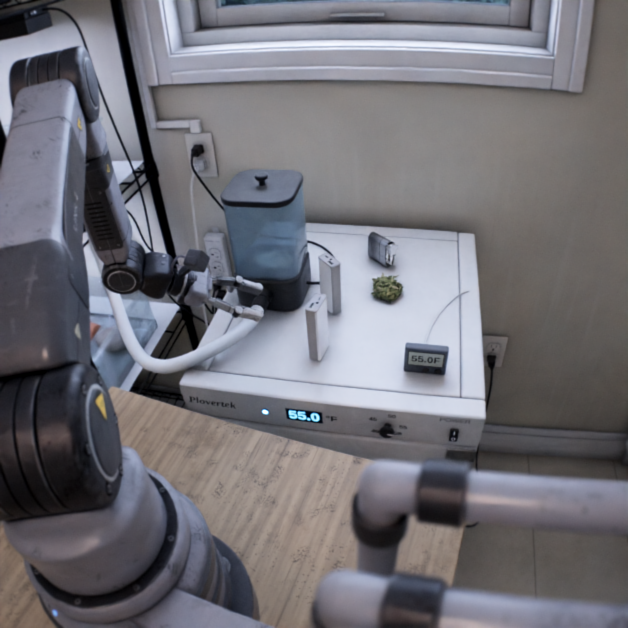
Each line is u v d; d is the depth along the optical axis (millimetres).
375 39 1037
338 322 955
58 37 1091
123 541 326
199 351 865
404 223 1230
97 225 620
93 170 563
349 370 859
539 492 155
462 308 965
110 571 330
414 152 1116
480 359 858
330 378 847
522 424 1576
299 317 973
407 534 597
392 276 1057
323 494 650
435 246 1136
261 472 682
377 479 174
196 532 423
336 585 144
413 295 1005
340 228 1218
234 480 673
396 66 997
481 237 1209
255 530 613
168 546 377
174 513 401
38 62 446
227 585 474
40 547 307
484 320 1357
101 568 323
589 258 1177
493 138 1057
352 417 815
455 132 1068
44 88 436
